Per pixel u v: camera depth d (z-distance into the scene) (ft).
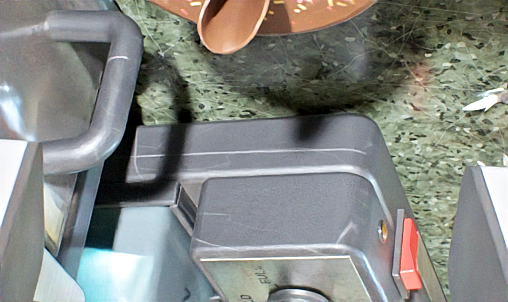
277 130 1.618
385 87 1.584
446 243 1.919
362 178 1.555
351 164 1.556
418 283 1.669
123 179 1.656
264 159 1.598
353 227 1.513
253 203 1.567
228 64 1.588
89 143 1.242
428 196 1.804
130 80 1.288
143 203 1.620
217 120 1.706
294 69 1.578
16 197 0.532
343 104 1.630
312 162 1.572
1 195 0.532
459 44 1.487
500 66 1.513
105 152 1.249
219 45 0.976
